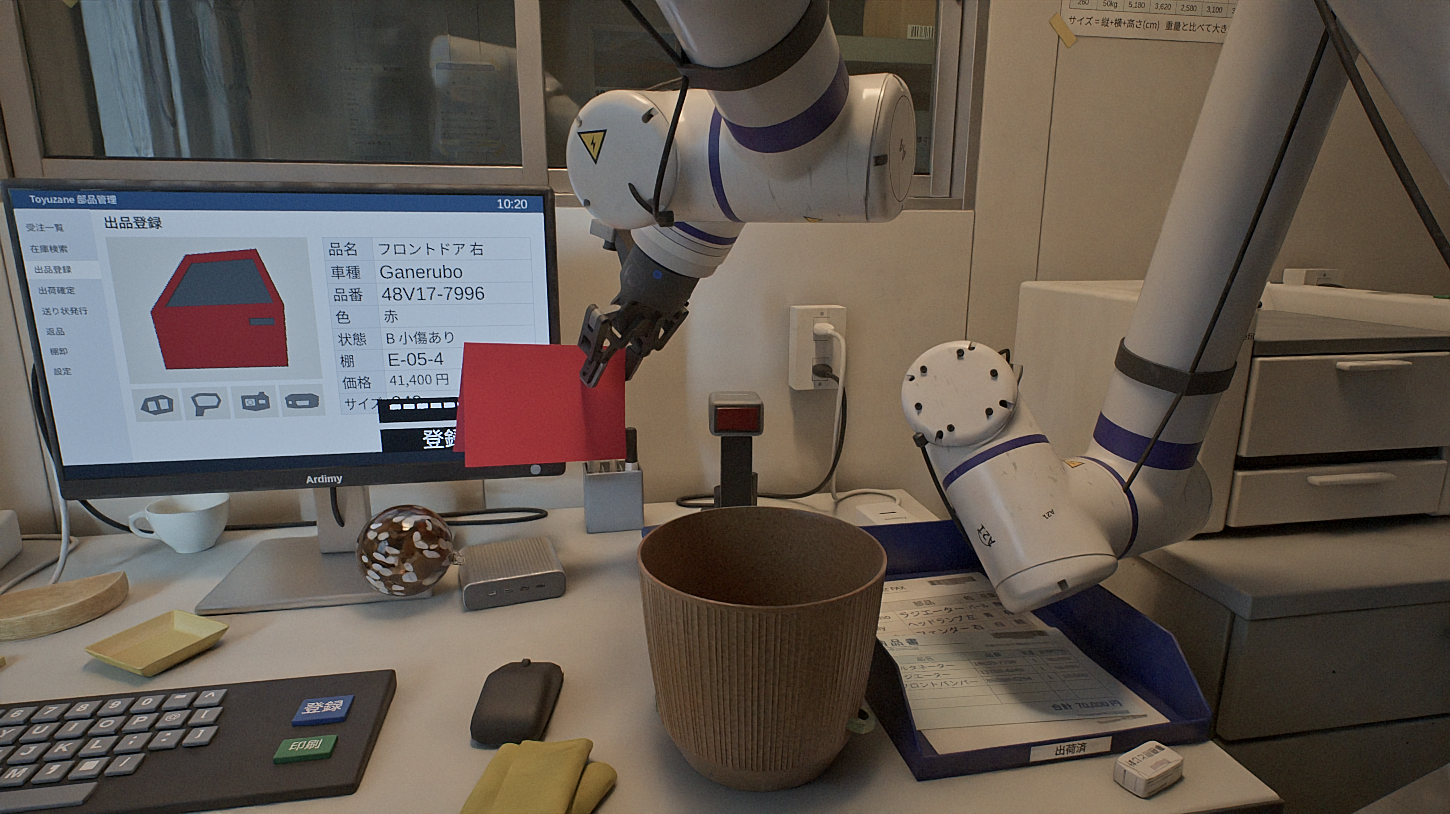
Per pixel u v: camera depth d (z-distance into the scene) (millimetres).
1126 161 1213
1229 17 1190
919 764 586
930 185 1211
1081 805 566
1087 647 771
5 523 948
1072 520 635
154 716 629
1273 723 761
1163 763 585
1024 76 1154
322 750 595
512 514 1126
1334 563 785
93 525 1062
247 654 759
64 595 816
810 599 689
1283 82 558
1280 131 568
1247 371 803
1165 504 694
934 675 720
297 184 823
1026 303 1115
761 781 566
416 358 881
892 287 1191
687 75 467
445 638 790
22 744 603
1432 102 372
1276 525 865
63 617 796
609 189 586
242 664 742
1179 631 808
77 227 794
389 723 655
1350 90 1255
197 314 831
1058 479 655
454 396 898
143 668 701
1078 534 629
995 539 652
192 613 838
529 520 1101
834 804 566
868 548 630
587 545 1019
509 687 650
